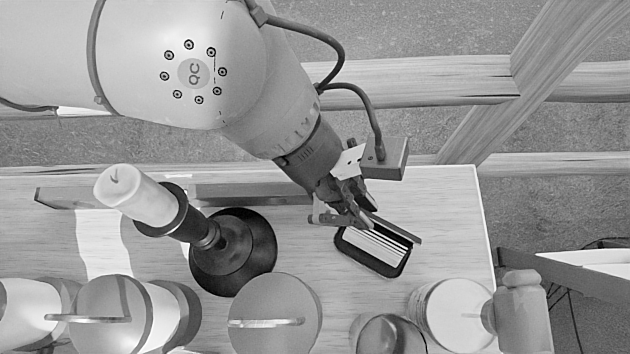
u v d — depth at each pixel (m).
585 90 0.589
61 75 0.220
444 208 0.527
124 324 0.322
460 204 0.528
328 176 0.395
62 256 0.519
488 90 0.590
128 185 0.226
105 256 0.518
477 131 0.742
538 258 1.001
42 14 0.206
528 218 1.277
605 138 1.369
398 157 0.337
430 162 0.995
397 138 0.353
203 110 0.249
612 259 1.025
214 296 0.494
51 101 0.246
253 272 0.478
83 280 0.506
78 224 0.537
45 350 0.441
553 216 1.259
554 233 1.254
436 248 0.506
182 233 0.308
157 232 0.278
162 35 0.213
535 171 0.985
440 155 0.943
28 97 0.245
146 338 0.336
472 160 0.841
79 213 0.543
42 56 0.213
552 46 0.484
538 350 0.222
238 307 0.329
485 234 0.514
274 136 0.317
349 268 0.500
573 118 1.397
